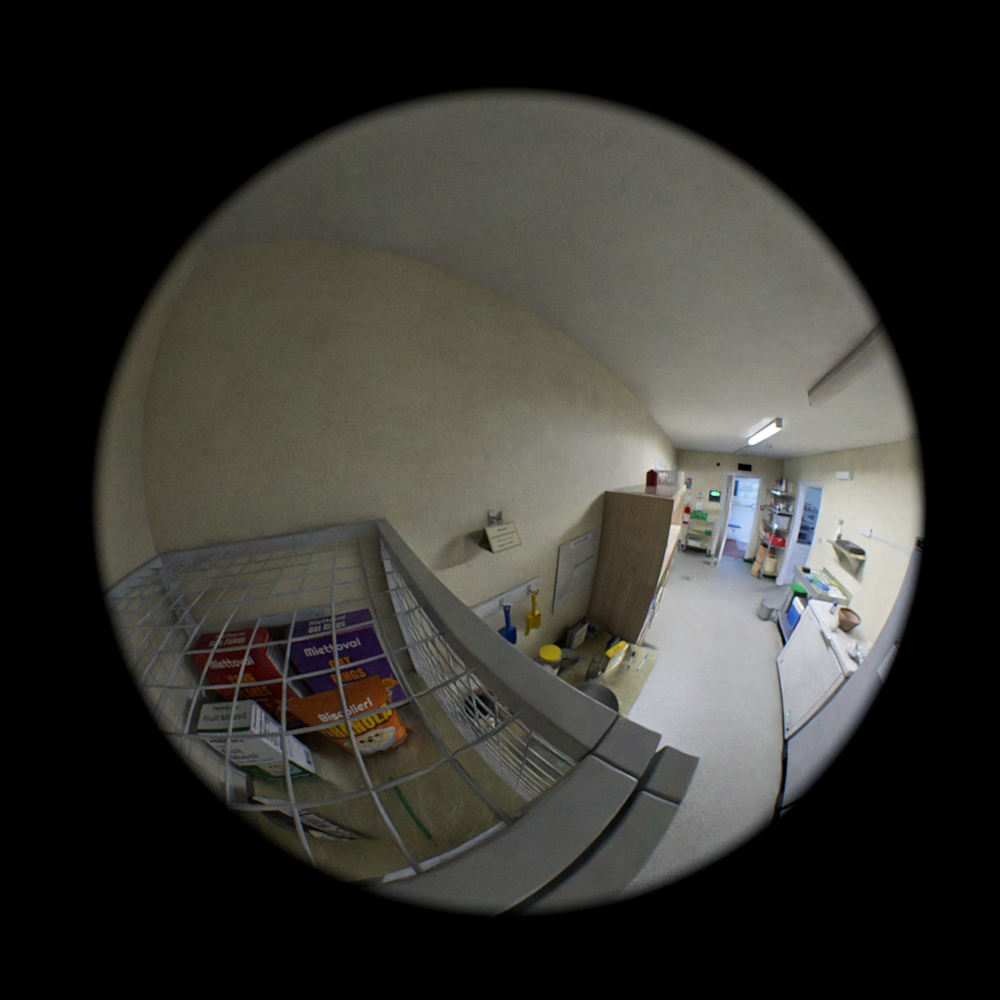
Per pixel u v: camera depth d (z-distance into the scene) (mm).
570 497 863
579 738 50
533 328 602
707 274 195
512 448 618
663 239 160
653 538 906
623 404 1210
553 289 454
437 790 143
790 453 1511
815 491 1354
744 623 1454
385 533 310
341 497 340
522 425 632
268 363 180
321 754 126
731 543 4040
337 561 341
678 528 1821
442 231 220
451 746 252
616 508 1052
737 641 1262
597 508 1062
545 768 356
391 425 387
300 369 232
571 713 63
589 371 875
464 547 554
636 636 969
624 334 641
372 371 333
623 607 1042
